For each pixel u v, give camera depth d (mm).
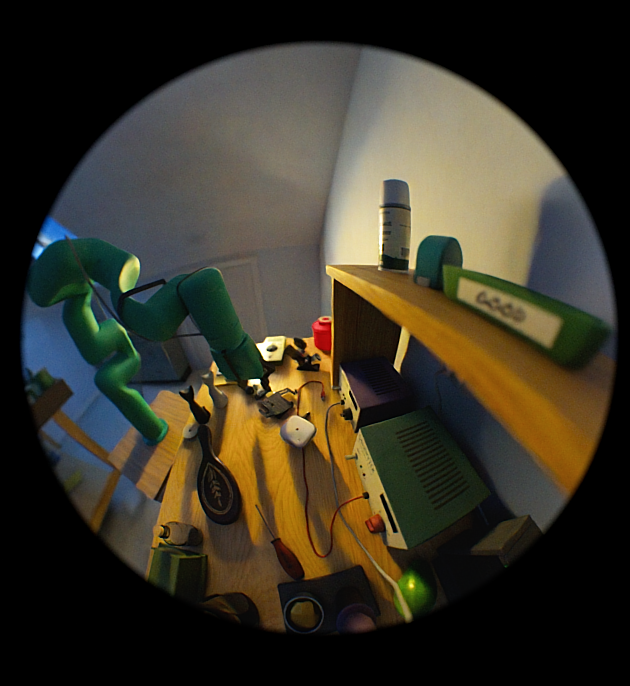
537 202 65
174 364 1414
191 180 547
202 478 209
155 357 1285
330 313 1330
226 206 823
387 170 324
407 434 229
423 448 201
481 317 91
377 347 441
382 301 146
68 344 736
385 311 143
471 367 62
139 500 448
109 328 259
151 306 174
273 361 569
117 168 248
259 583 85
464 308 107
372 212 477
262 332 1728
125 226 575
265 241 1273
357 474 267
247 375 352
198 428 308
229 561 107
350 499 222
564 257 59
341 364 426
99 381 217
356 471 273
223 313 250
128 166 278
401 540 99
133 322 167
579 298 52
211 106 227
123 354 313
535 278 102
